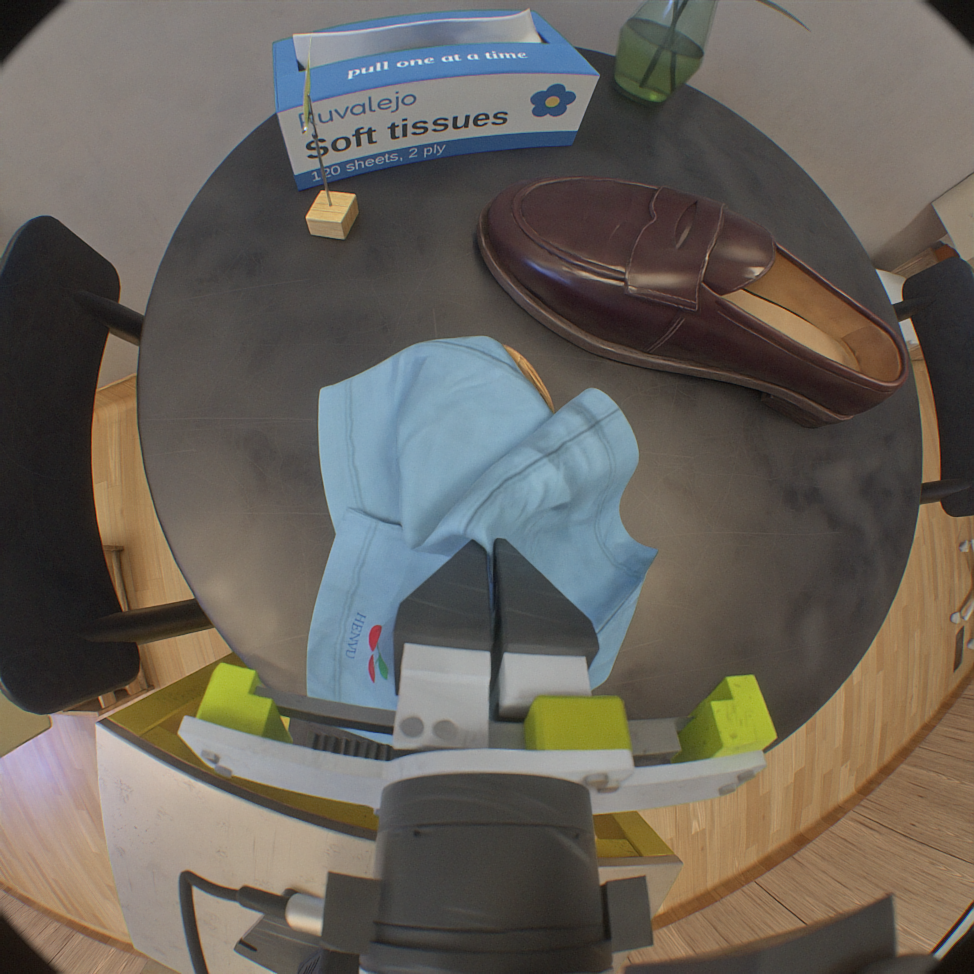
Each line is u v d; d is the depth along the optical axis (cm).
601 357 26.7
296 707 11.0
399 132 23.4
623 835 30.5
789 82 36.0
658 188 21.7
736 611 26.0
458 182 27.1
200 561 21.9
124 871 18.4
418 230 26.2
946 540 124.7
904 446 30.8
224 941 18.9
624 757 8.9
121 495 86.9
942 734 94.9
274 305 24.3
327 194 22.4
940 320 46.9
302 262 24.9
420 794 8.2
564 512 20.4
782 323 25.8
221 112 32.0
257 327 24.0
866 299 32.6
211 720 9.6
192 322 23.4
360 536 22.7
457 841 7.1
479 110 23.3
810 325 25.8
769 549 26.9
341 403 24.0
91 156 26.7
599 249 21.6
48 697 18.5
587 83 22.2
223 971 17.8
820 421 26.8
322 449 23.6
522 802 7.9
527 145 28.1
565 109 24.7
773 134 48.7
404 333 25.2
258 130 25.8
